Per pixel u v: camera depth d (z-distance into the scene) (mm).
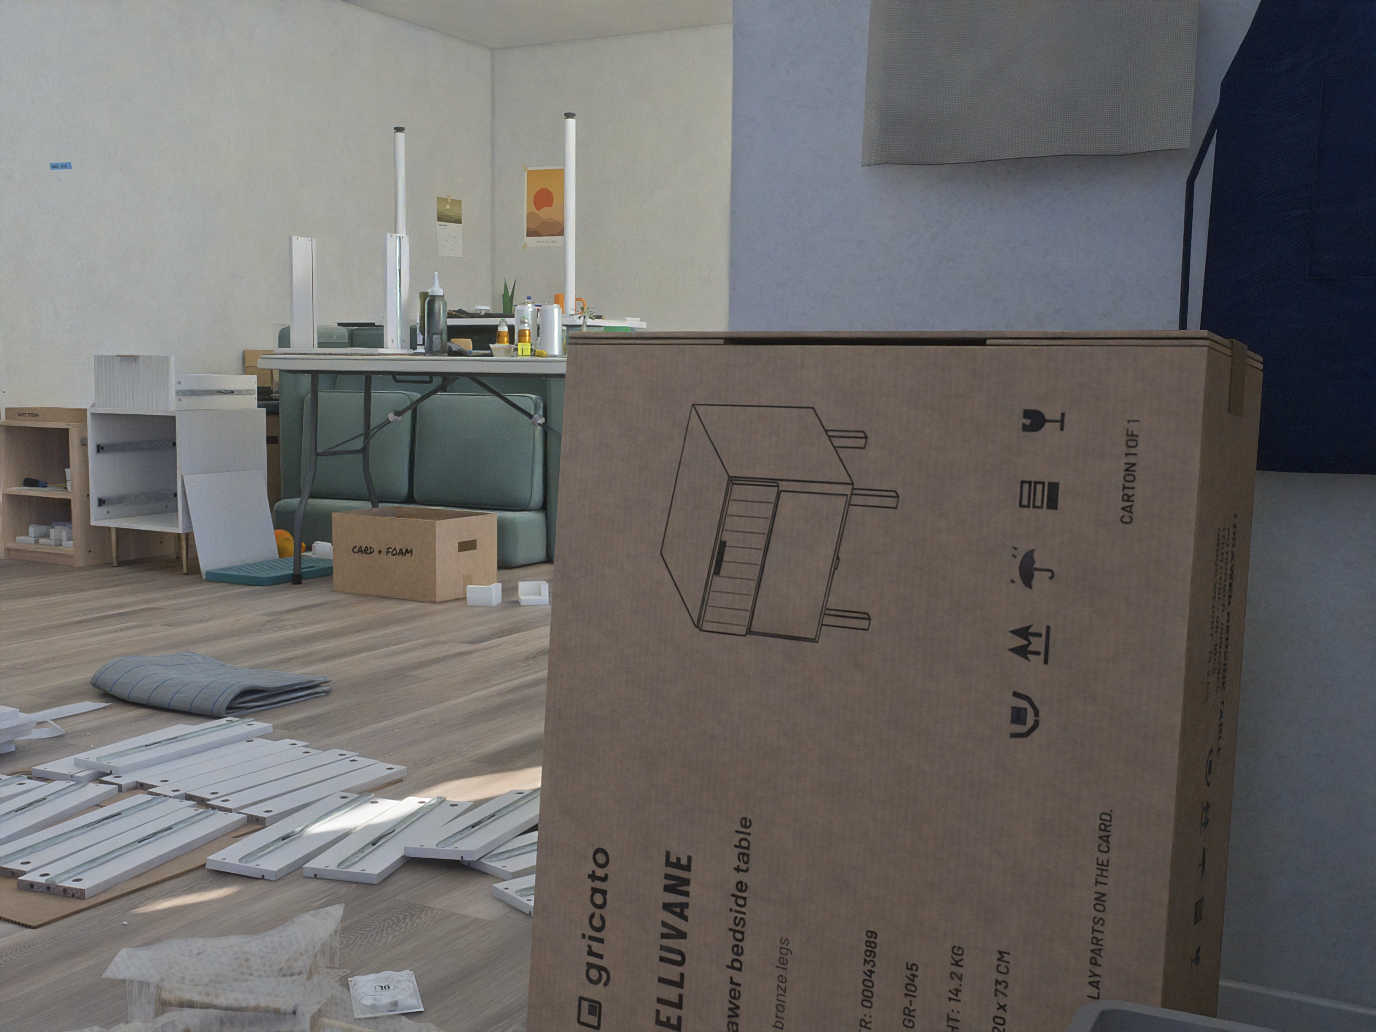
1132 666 1196
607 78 7730
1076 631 1221
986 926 1259
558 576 1508
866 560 1324
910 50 1565
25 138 5565
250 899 2027
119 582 4858
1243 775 1540
